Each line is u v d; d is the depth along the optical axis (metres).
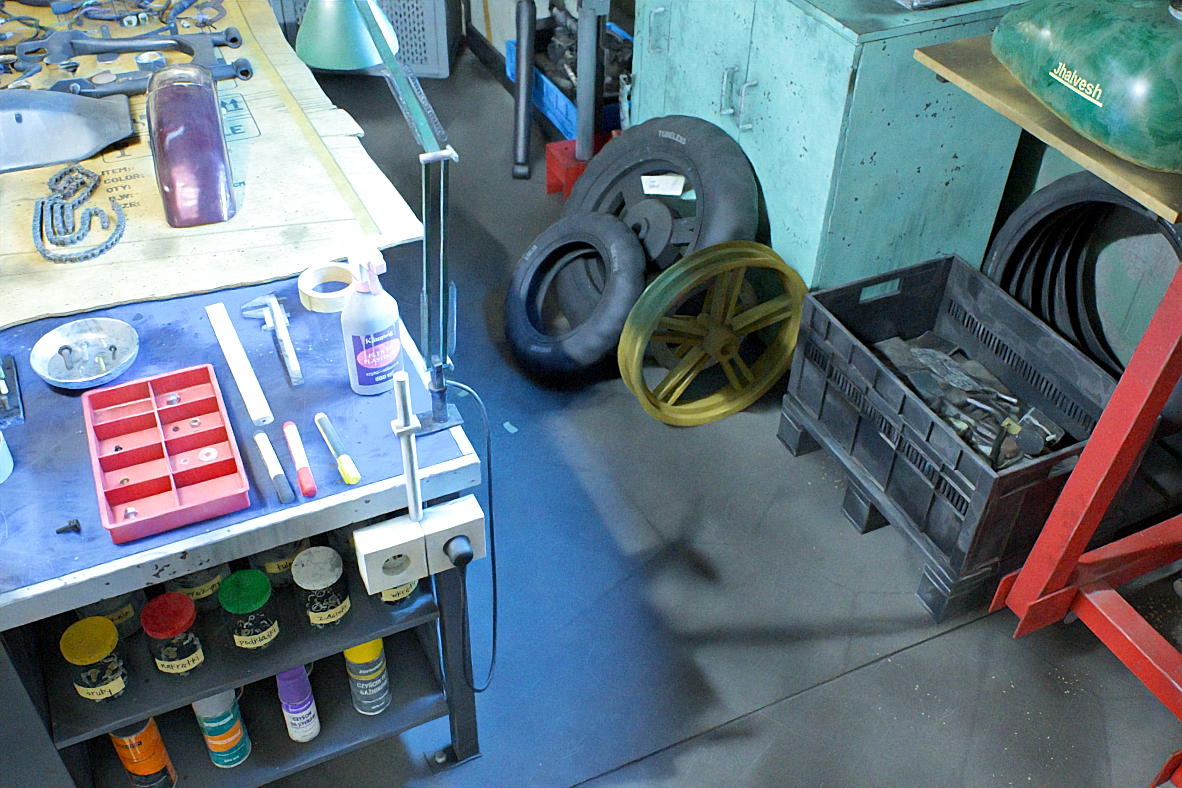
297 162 2.108
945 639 2.207
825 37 2.293
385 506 1.506
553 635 2.195
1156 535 2.187
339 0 1.432
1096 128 1.782
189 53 2.432
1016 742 2.037
